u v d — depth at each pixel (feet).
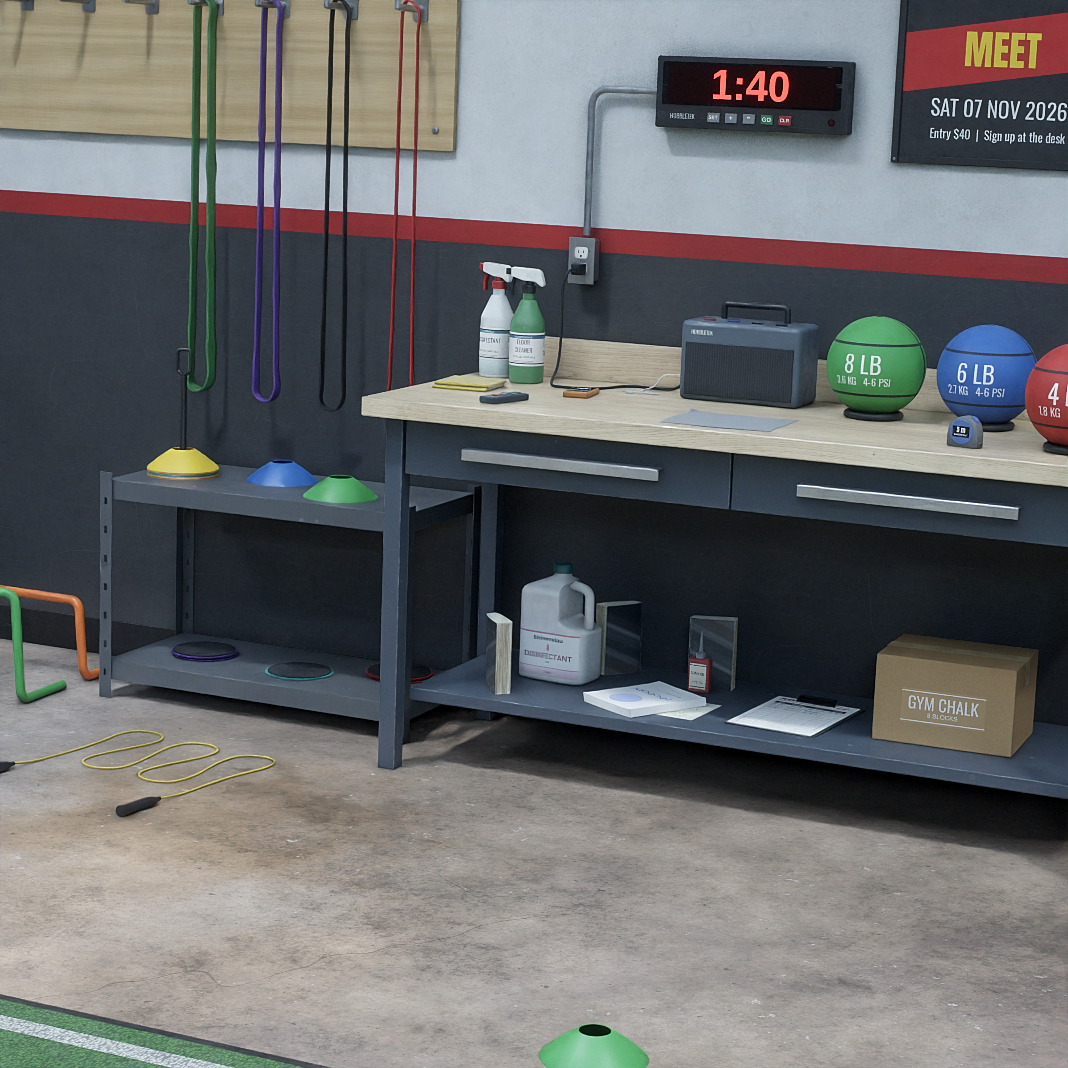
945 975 15.521
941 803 19.227
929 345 19.318
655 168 20.035
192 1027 14.252
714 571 20.361
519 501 21.004
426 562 21.467
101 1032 14.054
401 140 20.870
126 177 22.131
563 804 18.841
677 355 20.128
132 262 22.241
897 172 19.213
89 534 22.892
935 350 19.304
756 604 20.252
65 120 22.228
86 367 22.621
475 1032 14.330
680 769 19.905
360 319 21.368
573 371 20.533
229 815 18.265
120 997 14.665
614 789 19.284
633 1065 13.854
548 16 20.217
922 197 19.161
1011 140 18.778
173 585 22.593
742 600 20.298
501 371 20.409
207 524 22.339
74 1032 14.037
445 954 15.570
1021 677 18.305
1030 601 19.297
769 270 19.766
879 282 19.406
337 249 21.356
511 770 19.703
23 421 23.005
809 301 19.667
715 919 16.397
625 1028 14.471
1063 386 17.056
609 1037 13.923
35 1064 13.577
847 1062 14.089
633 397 19.526
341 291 21.403
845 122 19.151
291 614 22.117
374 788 19.078
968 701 18.304
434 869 17.208
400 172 20.993
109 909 16.166
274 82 21.288
